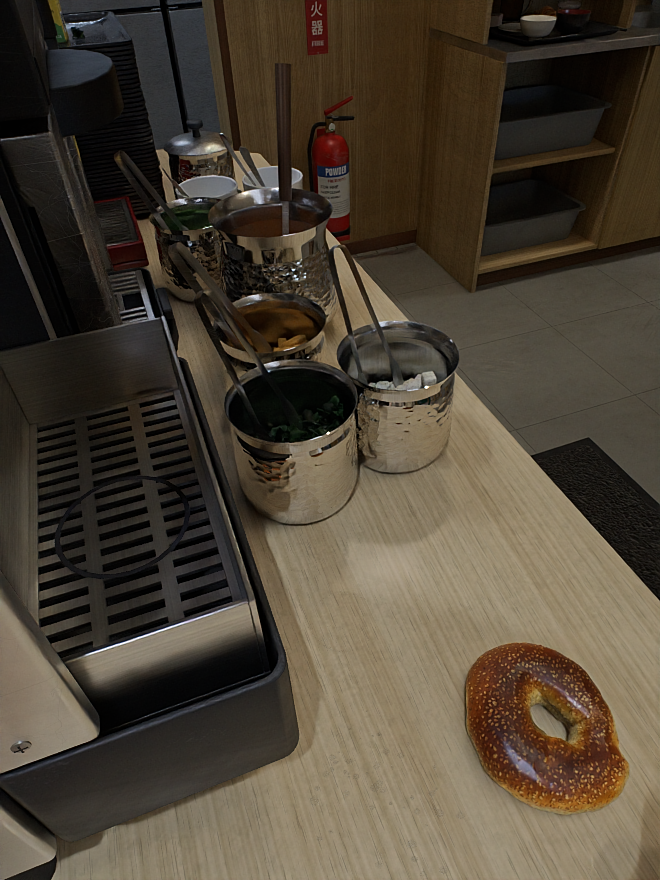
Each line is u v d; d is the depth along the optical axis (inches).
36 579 12.98
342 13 84.85
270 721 11.29
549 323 90.55
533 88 97.25
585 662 16.95
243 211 28.19
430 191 101.69
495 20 84.89
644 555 59.07
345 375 20.30
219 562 13.18
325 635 17.80
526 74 98.98
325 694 16.50
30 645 7.61
